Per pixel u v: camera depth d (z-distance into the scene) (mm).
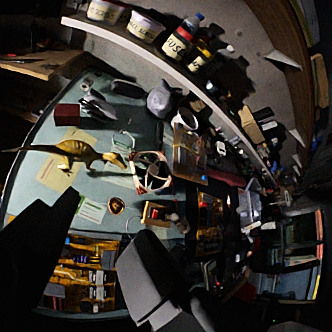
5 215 122
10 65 121
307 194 2378
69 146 195
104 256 231
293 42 123
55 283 133
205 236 470
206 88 344
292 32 95
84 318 128
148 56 226
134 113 478
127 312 200
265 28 184
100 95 335
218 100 392
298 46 117
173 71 262
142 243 52
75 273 178
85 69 380
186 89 538
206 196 542
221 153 662
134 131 449
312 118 298
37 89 434
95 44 316
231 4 155
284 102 470
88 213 270
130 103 483
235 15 190
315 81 177
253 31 223
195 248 437
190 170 429
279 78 361
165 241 374
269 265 1963
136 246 53
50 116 266
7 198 144
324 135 553
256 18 170
